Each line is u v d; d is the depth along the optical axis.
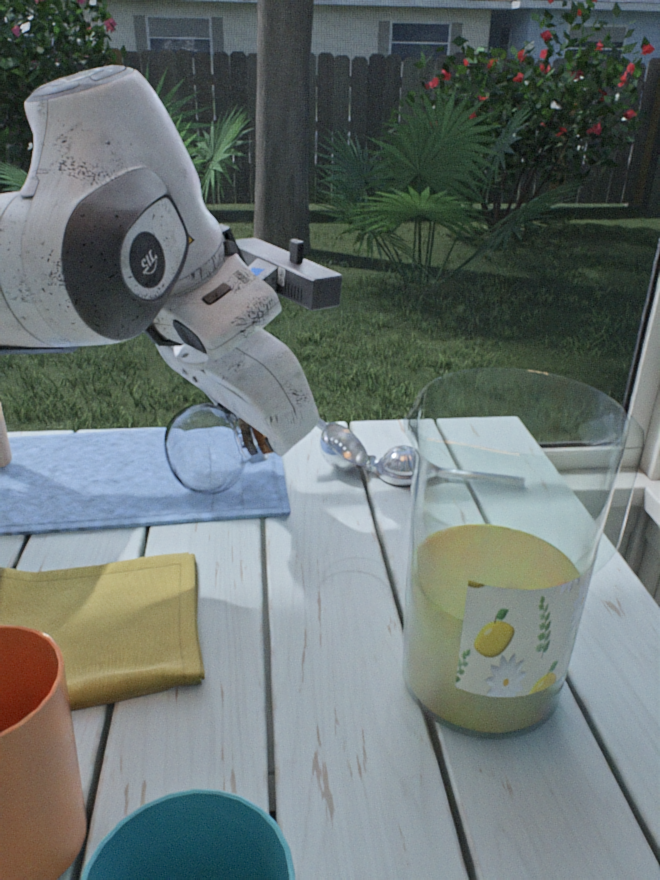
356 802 0.404
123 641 0.505
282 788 0.411
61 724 0.334
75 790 0.360
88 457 0.733
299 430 0.564
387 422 0.824
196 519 0.641
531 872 0.371
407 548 0.613
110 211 0.408
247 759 0.427
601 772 0.423
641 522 0.990
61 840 0.354
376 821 0.394
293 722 0.451
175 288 0.511
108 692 0.460
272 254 0.613
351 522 0.646
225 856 0.294
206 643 0.510
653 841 0.390
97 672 0.477
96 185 0.416
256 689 0.474
